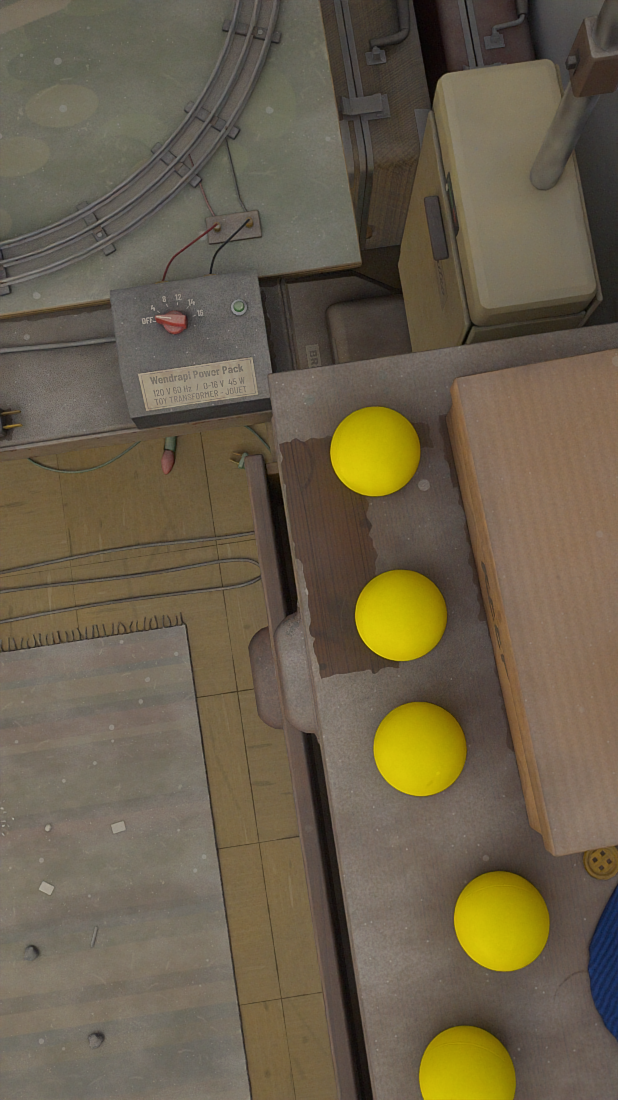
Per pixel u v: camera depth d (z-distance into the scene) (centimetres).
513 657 71.6
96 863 164.8
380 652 77.2
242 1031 162.2
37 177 103.4
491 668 81.3
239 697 168.3
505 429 73.3
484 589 79.8
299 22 105.2
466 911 74.5
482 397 73.6
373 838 79.9
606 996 78.1
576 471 73.0
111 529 171.3
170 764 166.6
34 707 167.6
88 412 102.0
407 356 84.1
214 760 167.1
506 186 106.7
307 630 81.7
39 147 103.7
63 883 164.5
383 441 76.7
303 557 82.3
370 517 82.7
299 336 168.6
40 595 170.1
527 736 71.4
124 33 105.1
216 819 166.1
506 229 106.2
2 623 169.5
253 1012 162.8
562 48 141.7
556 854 70.1
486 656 81.4
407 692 81.1
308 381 83.9
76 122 104.0
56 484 172.1
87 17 105.3
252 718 167.9
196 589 170.2
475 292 106.3
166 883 164.5
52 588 170.2
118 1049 161.7
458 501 82.8
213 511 171.6
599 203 136.4
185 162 103.6
